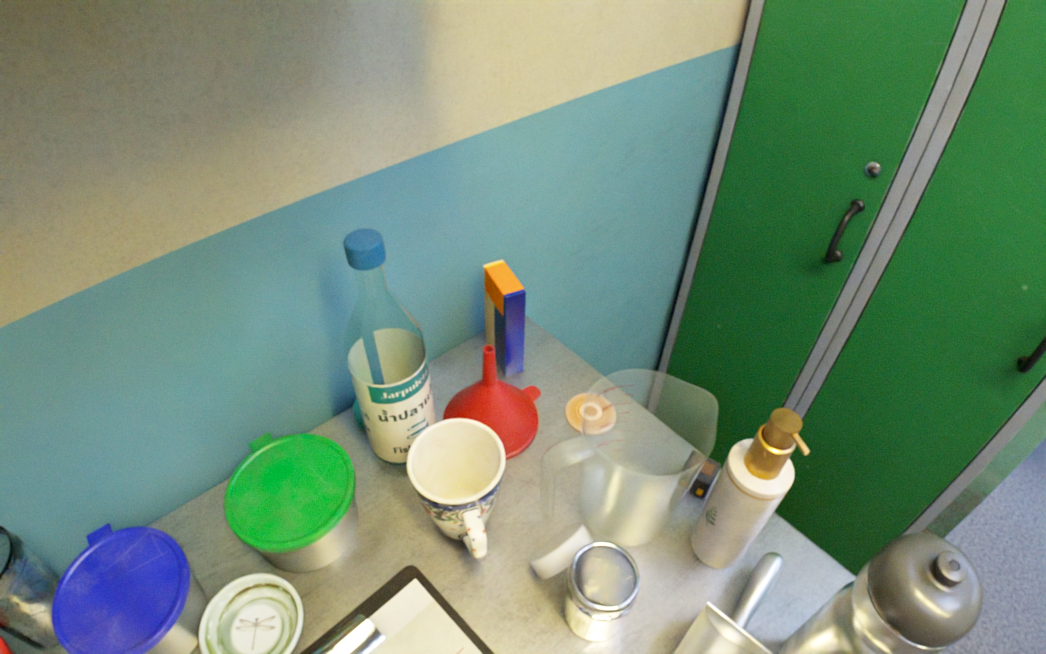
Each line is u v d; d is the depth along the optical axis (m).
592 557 0.517
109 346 0.467
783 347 1.021
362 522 0.591
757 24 0.795
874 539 1.037
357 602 0.531
